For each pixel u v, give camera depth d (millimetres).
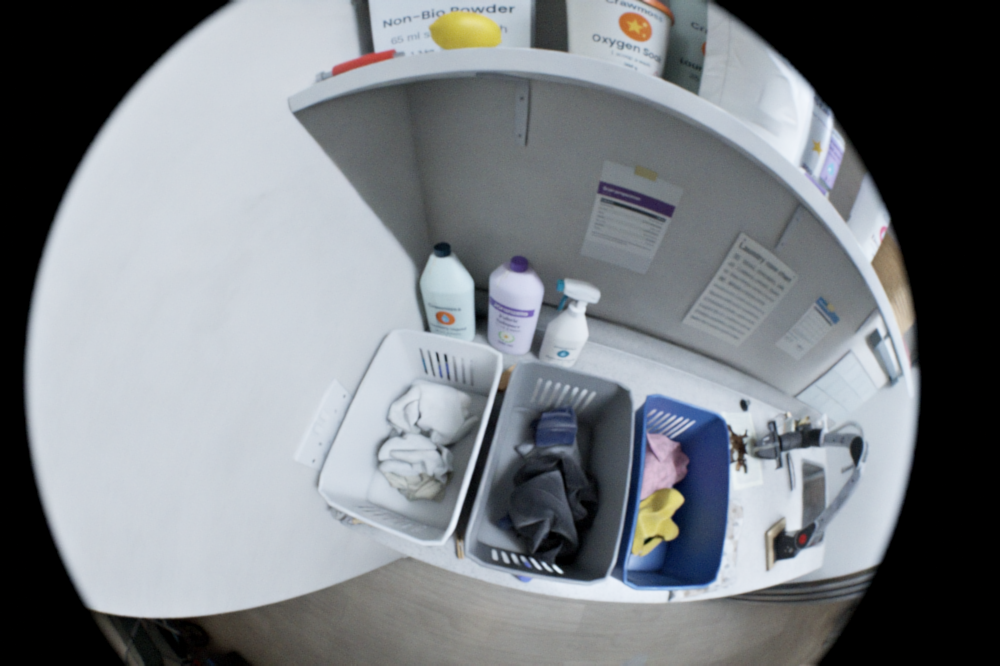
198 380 174
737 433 547
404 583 1133
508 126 322
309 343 332
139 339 101
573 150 327
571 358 624
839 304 193
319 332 346
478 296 695
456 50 98
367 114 247
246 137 122
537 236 506
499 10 92
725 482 344
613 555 310
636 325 609
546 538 460
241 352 224
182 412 158
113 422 77
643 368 661
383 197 377
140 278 88
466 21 83
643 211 368
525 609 1052
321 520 431
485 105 295
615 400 479
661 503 424
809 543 207
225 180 130
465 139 361
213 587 168
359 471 486
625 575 291
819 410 437
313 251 285
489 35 100
